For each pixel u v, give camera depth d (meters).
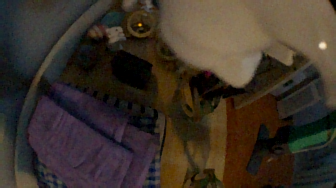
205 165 0.277
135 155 0.171
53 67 0.240
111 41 0.317
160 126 0.250
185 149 0.286
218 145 0.305
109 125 0.173
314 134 0.104
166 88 0.341
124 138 0.177
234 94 0.257
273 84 0.857
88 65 0.285
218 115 0.342
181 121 0.313
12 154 0.095
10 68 0.099
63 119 0.153
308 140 0.123
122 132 0.172
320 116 0.922
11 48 0.085
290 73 0.640
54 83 0.169
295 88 1.372
